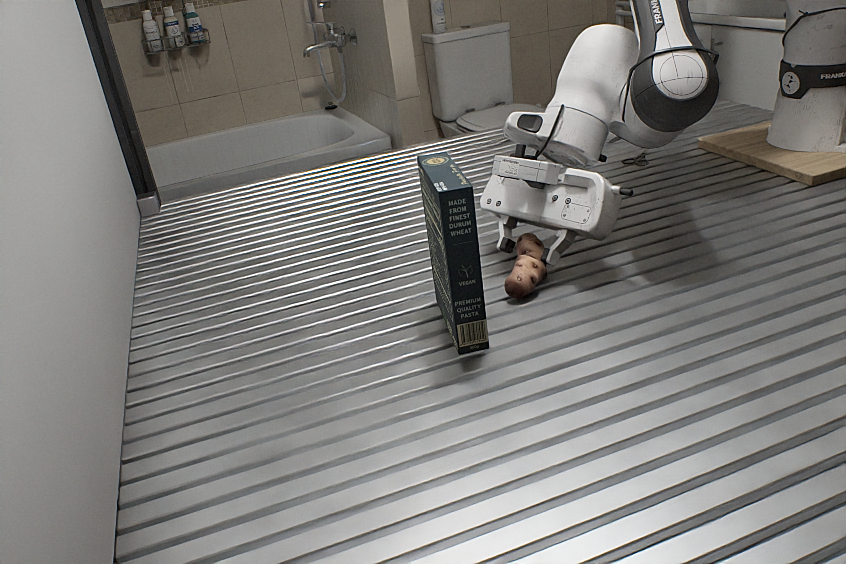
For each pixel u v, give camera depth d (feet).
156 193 4.509
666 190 3.667
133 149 4.384
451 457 2.022
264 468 2.083
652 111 2.620
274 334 2.820
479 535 1.786
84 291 2.343
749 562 1.563
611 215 2.759
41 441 1.533
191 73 9.193
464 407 2.227
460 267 2.356
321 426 2.233
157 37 8.631
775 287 2.636
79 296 2.254
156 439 2.280
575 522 1.742
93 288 2.495
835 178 3.502
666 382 2.203
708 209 3.376
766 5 7.748
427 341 2.617
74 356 1.999
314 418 2.276
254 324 2.916
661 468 1.869
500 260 3.170
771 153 3.805
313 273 3.299
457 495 1.882
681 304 2.616
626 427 2.038
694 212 3.365
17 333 1.569
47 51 2.766
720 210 3.353
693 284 2.740
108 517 1.887
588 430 2.079
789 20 3.641
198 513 1.943
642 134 2.871
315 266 3.369
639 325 2.524
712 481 1.853
